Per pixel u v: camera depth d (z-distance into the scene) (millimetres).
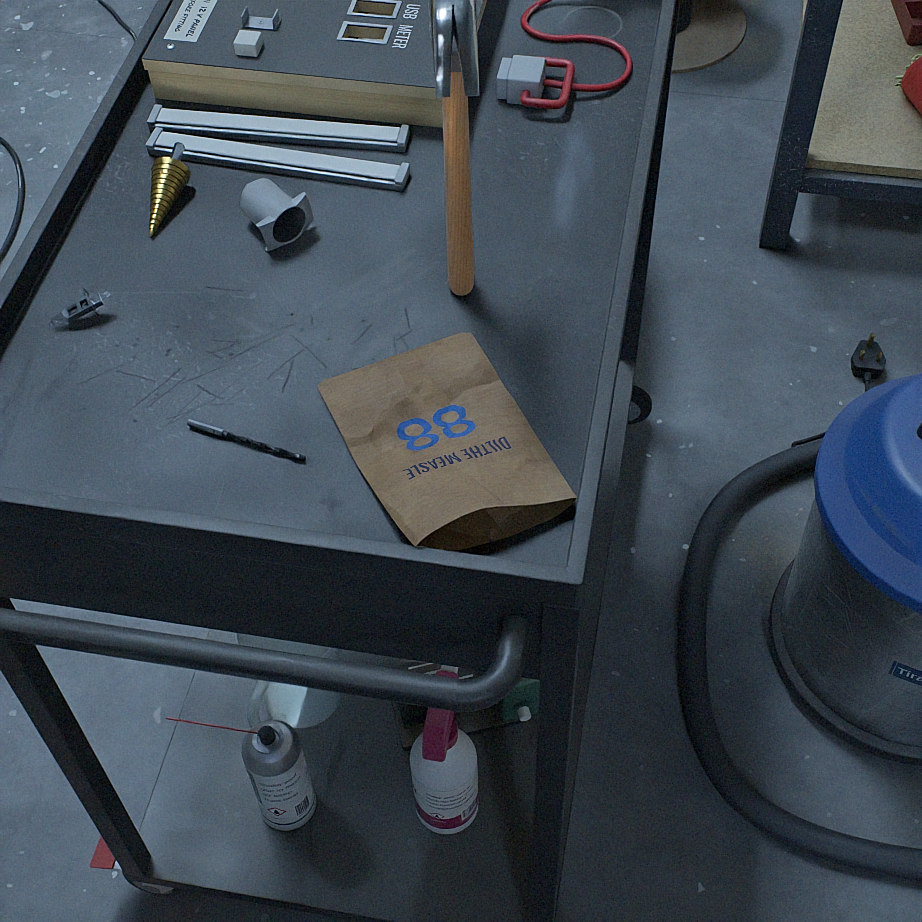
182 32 1186
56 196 1089
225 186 1129
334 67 1151
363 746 1568
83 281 1062
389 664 1634
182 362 1006
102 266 1072
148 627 1824
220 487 933
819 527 1547
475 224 1092
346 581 916
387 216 1101
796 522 1905
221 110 1192
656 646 1786
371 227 1093
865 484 1452
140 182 1134
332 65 1152
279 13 1201
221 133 1163
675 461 1977
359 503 921
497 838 1496
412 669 1536
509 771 1544
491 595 894
